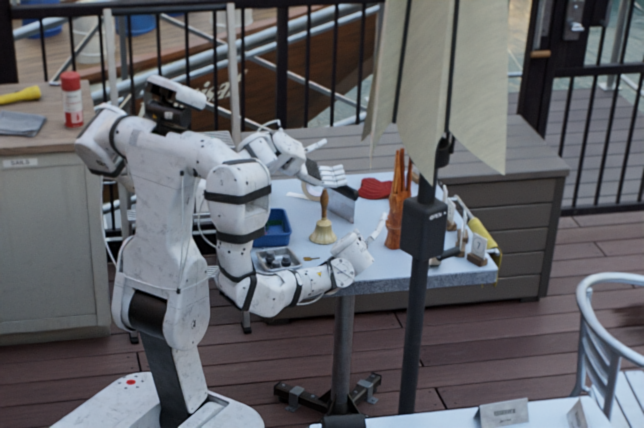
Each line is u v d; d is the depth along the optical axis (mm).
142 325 3245
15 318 4375
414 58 2661
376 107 2746
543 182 4506
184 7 4217
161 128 3016
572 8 4730
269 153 3436
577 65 4902
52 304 4371
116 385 3626
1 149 3993
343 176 3653
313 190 3863
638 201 5333
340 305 3860
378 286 3458
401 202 3499
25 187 4099
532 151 4592
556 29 4790
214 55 4615
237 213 2918
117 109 3152
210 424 3471
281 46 4631
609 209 5316
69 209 4175
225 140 4414
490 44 2638
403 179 3476
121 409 3526
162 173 3027
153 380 3449
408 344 3176
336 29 4647
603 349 3282
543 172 4468
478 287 4718
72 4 4414
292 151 3492
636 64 4946
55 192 4130
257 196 2954
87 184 4132
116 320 3277
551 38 4808
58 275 4310
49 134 4081
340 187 3696
